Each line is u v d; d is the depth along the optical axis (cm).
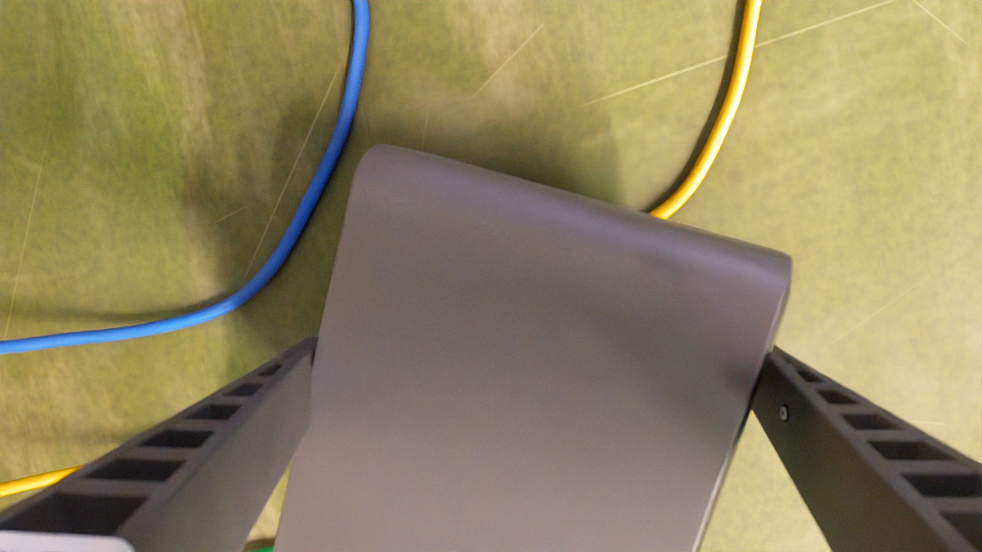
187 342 20.8
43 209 20.7
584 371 12.3
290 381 13.3
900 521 8.6
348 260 14.0
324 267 19.9
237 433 10.9
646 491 12.1
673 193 18.2
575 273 12.2
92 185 20.3
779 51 17.5
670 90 18.0
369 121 19.0
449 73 18.6
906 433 10.4
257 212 19.8
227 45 19.2
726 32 17.6
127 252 20.5
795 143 17.8
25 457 22.1
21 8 19.7
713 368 11.5
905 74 17.2
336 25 18.7
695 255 11.6
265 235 19.9
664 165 18.3
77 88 19.9
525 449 12.8
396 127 19.0
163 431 10.8
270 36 19.0
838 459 10.5
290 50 19.0
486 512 13.3
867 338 18.4
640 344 11.9
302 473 14.8
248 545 21.6
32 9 19.7
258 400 11.9
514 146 18.7
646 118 18.2
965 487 9.3
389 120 19.0
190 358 20.8
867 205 17.8
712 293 11.4
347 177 19.4
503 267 12.7
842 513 10.3
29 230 20.8
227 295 20.4
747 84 17.7
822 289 18.3
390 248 13.6
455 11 18.3
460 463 13.4
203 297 20.5
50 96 20.1
